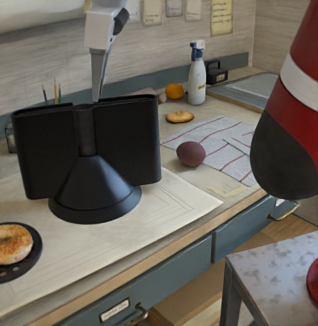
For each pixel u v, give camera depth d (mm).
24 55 1060
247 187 869
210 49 1667
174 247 705
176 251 715
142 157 751
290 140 428
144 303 727
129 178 763
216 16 1611
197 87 1288
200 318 1190
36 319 511
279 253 798
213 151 1018
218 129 1144
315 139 415
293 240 836
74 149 698
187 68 1546
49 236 659
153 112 719
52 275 574
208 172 923
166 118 1209
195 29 1555
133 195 760
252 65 1928
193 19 1519
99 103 707
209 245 825
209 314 1206
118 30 546
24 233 602
